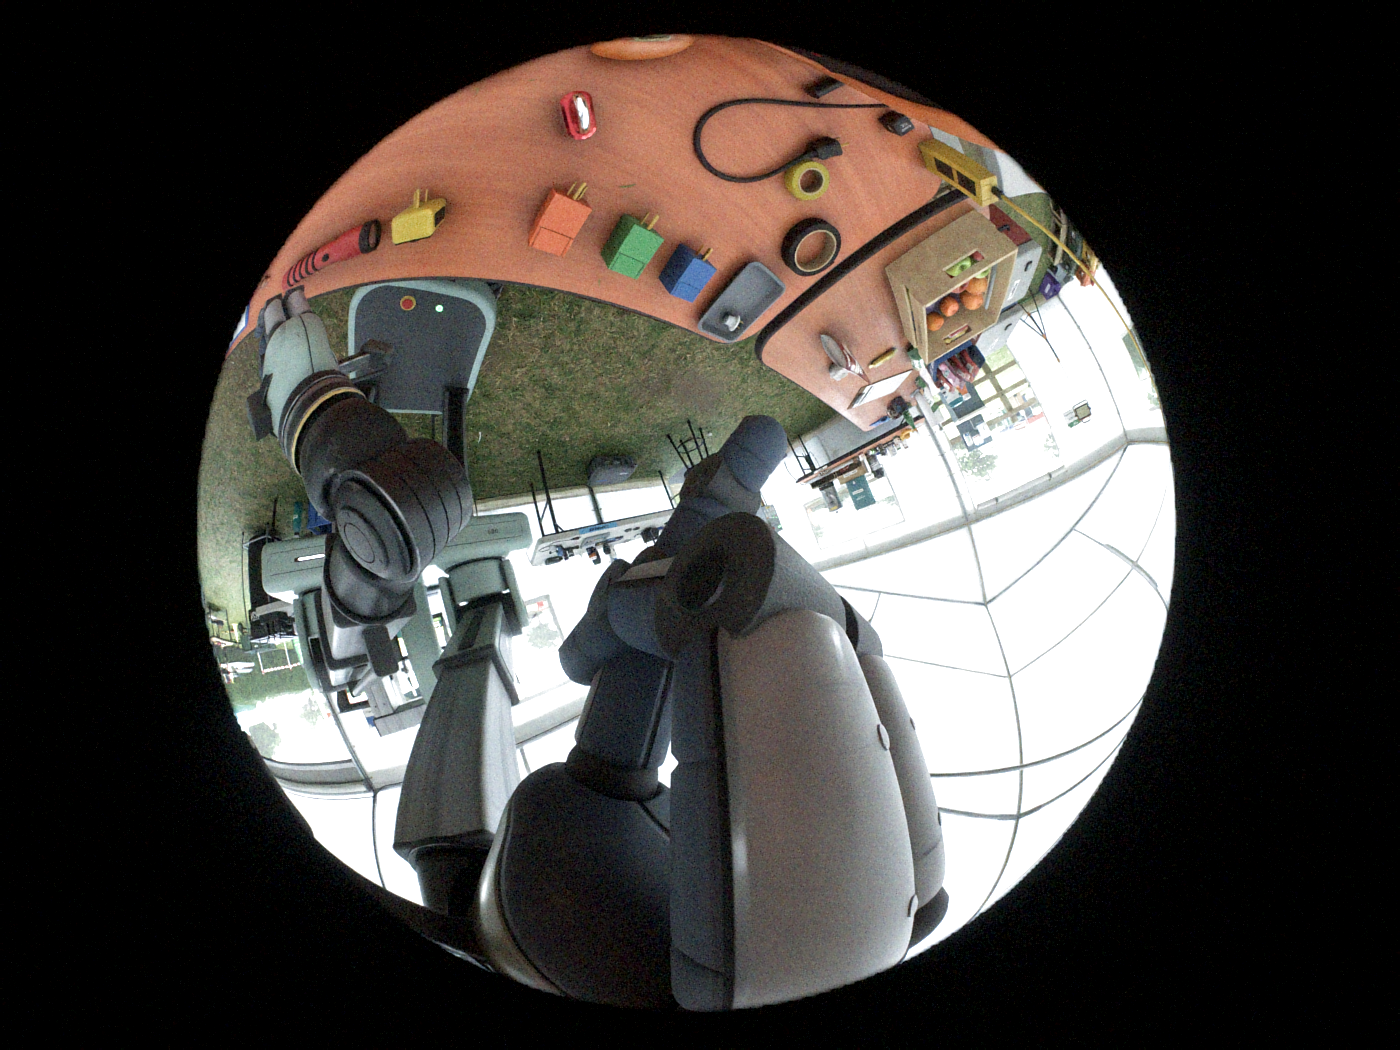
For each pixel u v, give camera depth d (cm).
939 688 136.0
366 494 5.6
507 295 61.9
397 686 101.5
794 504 407.5
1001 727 69.7
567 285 24.0
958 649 165.2
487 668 20.9
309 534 74.8
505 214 11.5
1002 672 111.1
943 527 243.0
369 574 7.4
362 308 20.7
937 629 207.2
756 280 31.8
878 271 30.2
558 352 100.5
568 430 164.3
